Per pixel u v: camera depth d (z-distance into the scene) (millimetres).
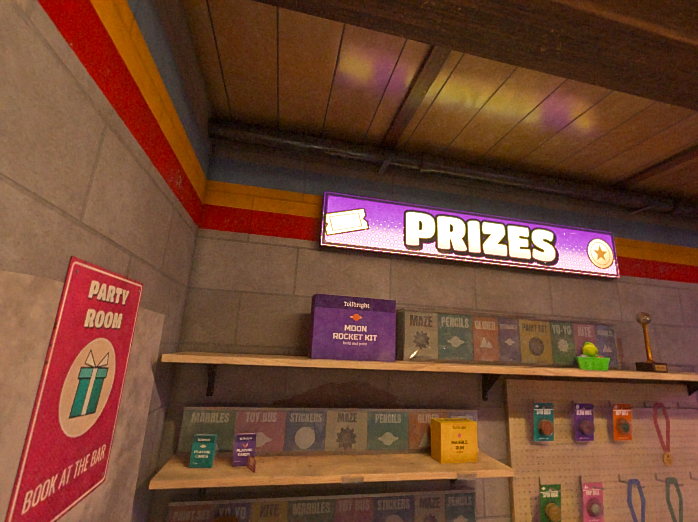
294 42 1003
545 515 1257
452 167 1478
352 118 1326
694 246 1847
